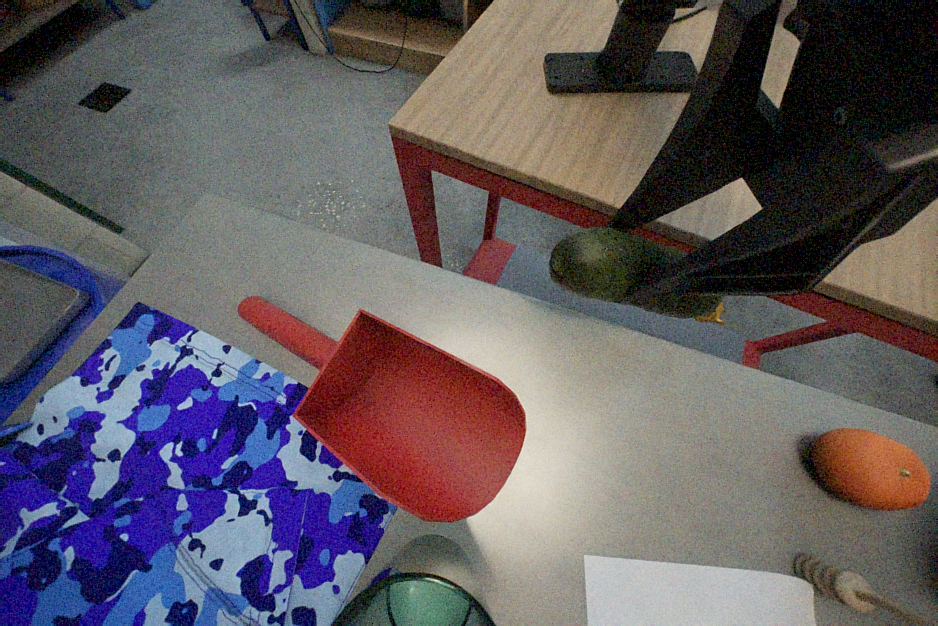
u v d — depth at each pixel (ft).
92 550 0.621
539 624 0.608
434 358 0.653
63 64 5.922
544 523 0.670
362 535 0.657
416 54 5.473
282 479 0.698
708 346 2.930
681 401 0.763
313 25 5.513
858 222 0.317
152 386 0.777
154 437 0.724
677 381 0.781
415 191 1.482
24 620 0.570
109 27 6.370
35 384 1.277
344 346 0.660
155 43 6.154
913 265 0.936
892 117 0.247
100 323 0.849
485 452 0.613
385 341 0.753
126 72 5.820
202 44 6.132
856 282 0.916
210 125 5.273
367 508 0.675
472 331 0.834
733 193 1.043
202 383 0.779
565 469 0.709
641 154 1.111
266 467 0.707
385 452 0.621
